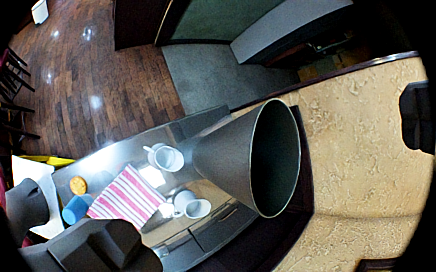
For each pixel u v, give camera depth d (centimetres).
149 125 116.6
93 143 89.5
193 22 107.3
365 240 16.7
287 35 112.9
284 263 32.3
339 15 57.9
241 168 24.6
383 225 13.6
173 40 126.0
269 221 58.5
